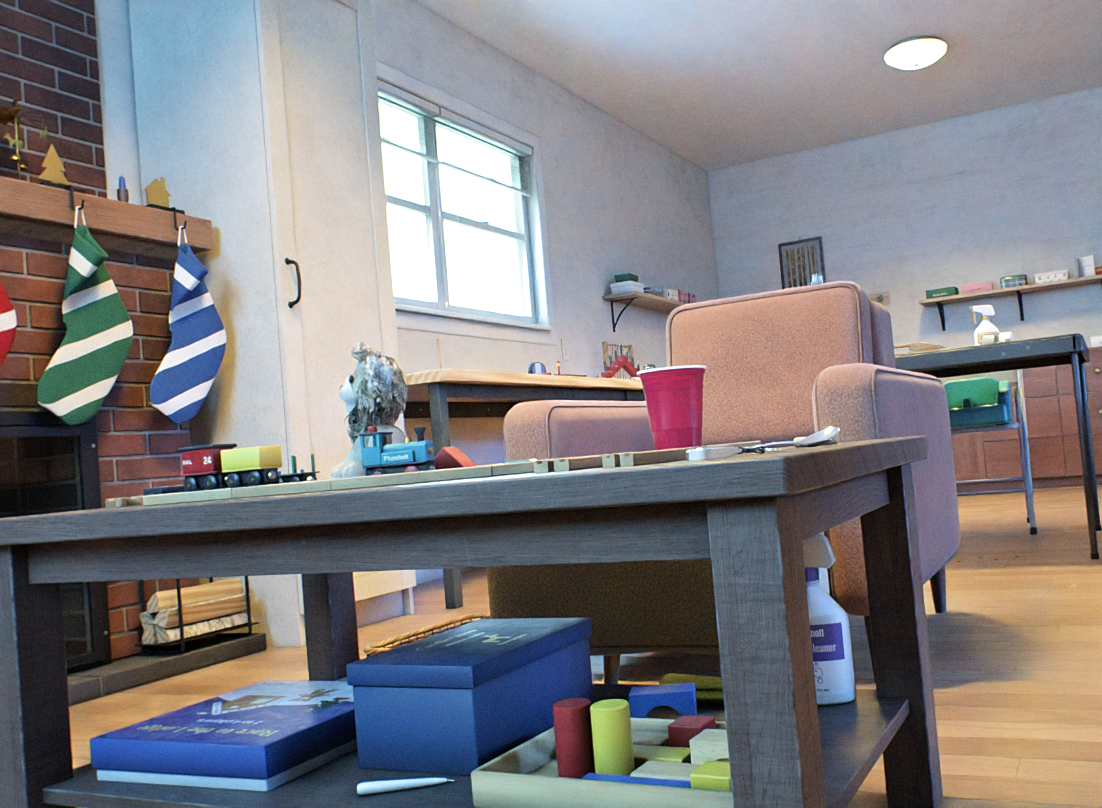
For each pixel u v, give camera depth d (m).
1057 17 5.308
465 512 0.853
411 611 3.247
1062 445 6.189
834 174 7.259
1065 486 6.213
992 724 1.527
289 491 1.042
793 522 0.790
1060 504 5.076
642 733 1.076
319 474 2.915
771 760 0.758
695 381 1.288
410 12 4.426
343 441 3.019
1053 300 6.634
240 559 1.020
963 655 1.994
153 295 2.753
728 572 0.773
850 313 2.392
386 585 3.122
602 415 2.274
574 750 0.978
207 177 2.953
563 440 2.099
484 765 0.977
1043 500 5.398
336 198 3.092
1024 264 6.710
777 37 5.241
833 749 1.039
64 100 2.864
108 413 2.596
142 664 2.459
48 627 1.179
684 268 7.078
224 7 2.920
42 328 2.461
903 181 7.049
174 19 3.009
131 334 2.568
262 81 2.860
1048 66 6.046
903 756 1.212
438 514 0.865
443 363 4.403
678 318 2.587
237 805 1.031
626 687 1.393
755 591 0.763
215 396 2.942
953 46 5.587
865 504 1.101
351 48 3.223
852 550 1.785
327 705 1.228
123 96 3.057
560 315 5.395
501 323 4.811
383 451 1.177
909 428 1.963
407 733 1.093
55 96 2.840
